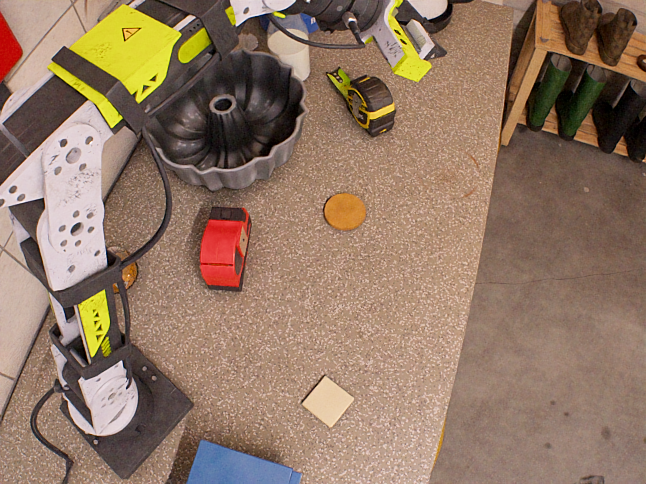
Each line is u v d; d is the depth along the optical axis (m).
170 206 0.366
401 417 0.630
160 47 0.304
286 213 0.771
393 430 0.623
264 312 0.701
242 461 0.549
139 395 0.583
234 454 0.552
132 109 0.311
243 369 0.665
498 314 1.627
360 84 0.781
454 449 1.439
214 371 0.665
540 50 1.480
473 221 0.755
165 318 0.701
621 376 1.506
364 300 0.704
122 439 0.599
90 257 0.374
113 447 0.604
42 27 0.538
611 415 1.450
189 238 0.757
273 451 0.616
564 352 1.556
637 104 1.509
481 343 1.585
